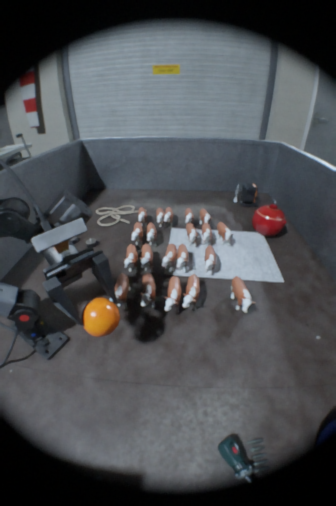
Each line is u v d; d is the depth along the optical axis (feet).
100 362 1.632
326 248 2.585
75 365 1.600
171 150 4.234
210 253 2.405
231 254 2.777
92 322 1.245
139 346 1.755
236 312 2.043
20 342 1.727
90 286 2.310
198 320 1.969
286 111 6.712
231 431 1.251
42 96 6.698
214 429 1.265
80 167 4.251
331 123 6.773
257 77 6.503
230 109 7.242
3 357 1.595
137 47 6.113
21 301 1.504
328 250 2.542
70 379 1.508
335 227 2.410
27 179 2.736
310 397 1.389
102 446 1.165
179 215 3.708
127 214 3.728
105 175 4.625
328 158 7.580
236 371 1.584
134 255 2.400
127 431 1.250
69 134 7.720
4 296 1.396
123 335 1.836
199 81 6.742
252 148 4.104
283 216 2.939
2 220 1.083
